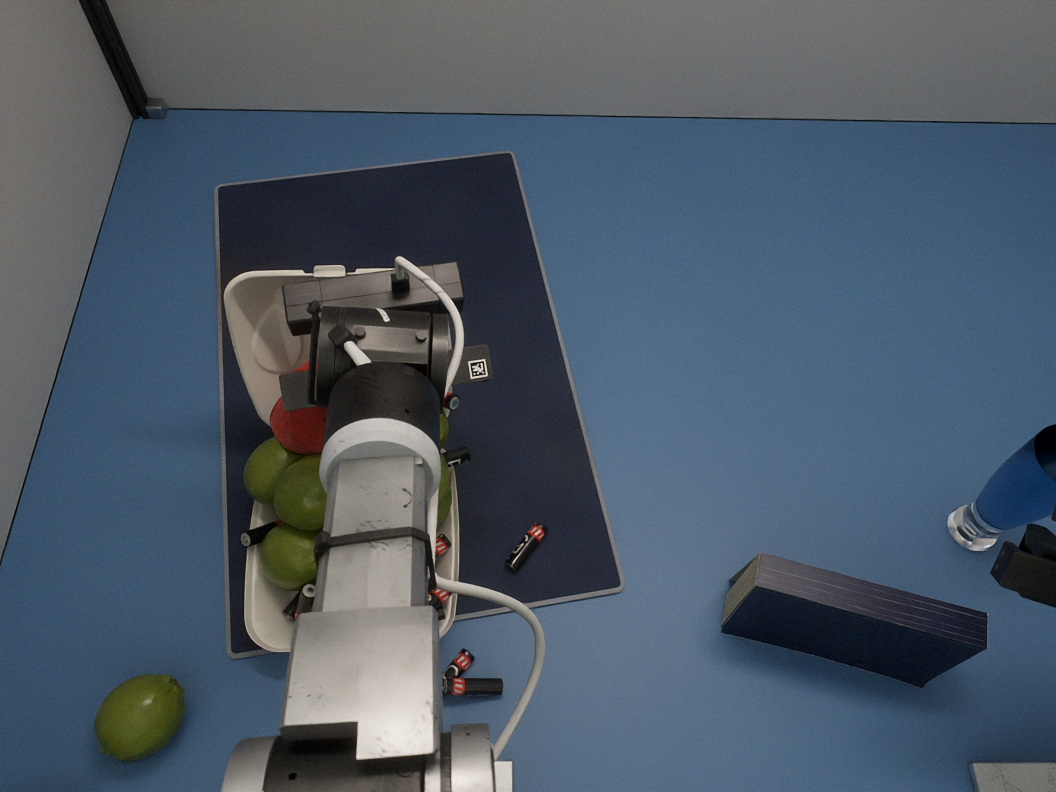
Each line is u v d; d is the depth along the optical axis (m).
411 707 0.298
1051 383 0.897
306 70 1.017
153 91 1.044
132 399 0.865
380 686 0.305
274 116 1.064
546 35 0.975
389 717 0.296
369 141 1.047
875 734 0.723
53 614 0.758
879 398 0.884
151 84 1.035
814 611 0.681
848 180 1.032
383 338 0.452
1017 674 0.750
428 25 0.964
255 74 1.022
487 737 0.302
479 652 0.750
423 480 0.394
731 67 1.012
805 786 0.703
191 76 1.025
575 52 0.994
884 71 1.017
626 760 0.709
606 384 0.885
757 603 0.699
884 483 0.837
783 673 0.746
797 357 0.906
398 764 0.293
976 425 0.871
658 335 0.916
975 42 0.982
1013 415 0.877
